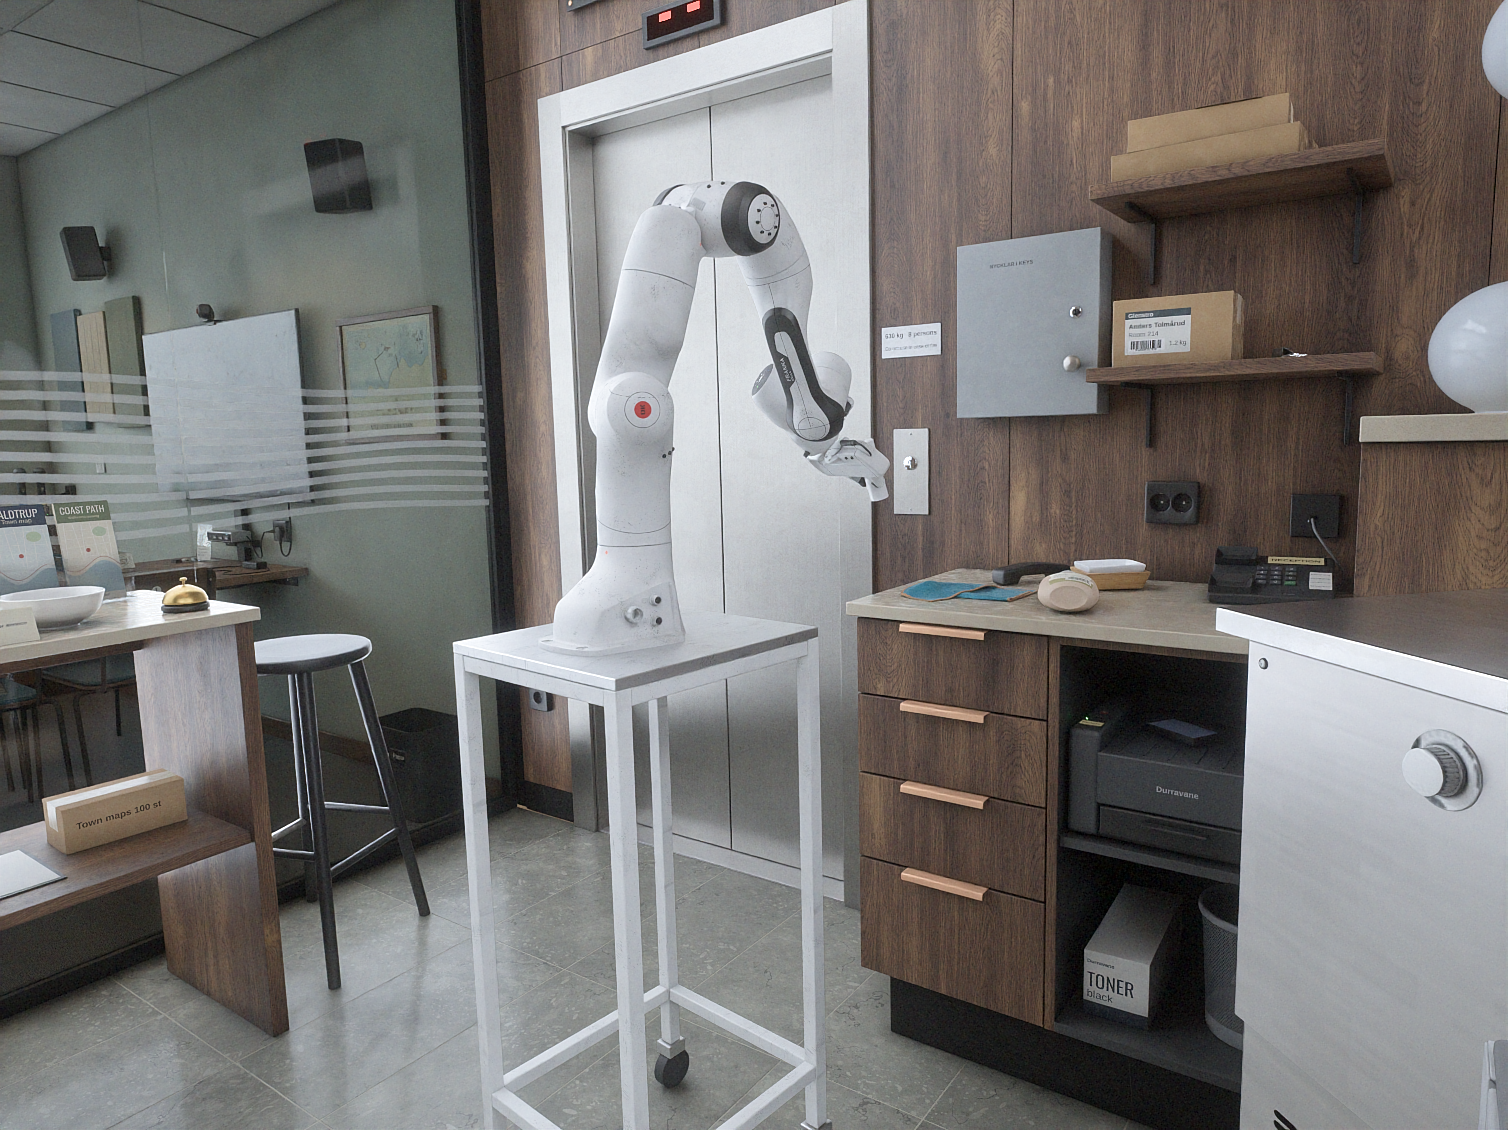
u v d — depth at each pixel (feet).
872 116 7.391
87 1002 7.167
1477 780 2.604
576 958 7.605
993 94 6.846
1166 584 6.405
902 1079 6.092
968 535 7.342
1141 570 6.193
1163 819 5.216
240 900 6.723
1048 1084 5.952
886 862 6.177
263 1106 5.990
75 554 6.722
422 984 7.294
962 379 6.931
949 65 7.003
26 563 6.496
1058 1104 5.832
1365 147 4.940
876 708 6.074
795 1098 5.943
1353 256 5.707
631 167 9.206
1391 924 2.907
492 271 10.080
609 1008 6.928
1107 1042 5.471
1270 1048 3.481
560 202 9.282
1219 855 5.071
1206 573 6.412
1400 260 5.615
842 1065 6.241
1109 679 6.188
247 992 6.826
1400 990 2.887
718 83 8.176
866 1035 6.545
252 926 6.666
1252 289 6.065
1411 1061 2.862
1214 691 6.407
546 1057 5.335
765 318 5.254
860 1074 6.149
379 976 7.418
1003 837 5.682
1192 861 5.165
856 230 7.529
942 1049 6.357
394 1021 6.836
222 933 6.942
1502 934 2.562
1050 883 5.555
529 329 9.792
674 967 5.993
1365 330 5.752
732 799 9.403
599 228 9.525
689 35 8.230
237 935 6.811
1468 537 4.249
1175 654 5.017
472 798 4.853
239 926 6.778
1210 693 6.082
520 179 9.617
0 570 6.380
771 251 5.061
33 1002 7.121
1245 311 6.101
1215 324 5.577
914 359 7.427
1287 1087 3.407
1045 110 6.656
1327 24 5.683
